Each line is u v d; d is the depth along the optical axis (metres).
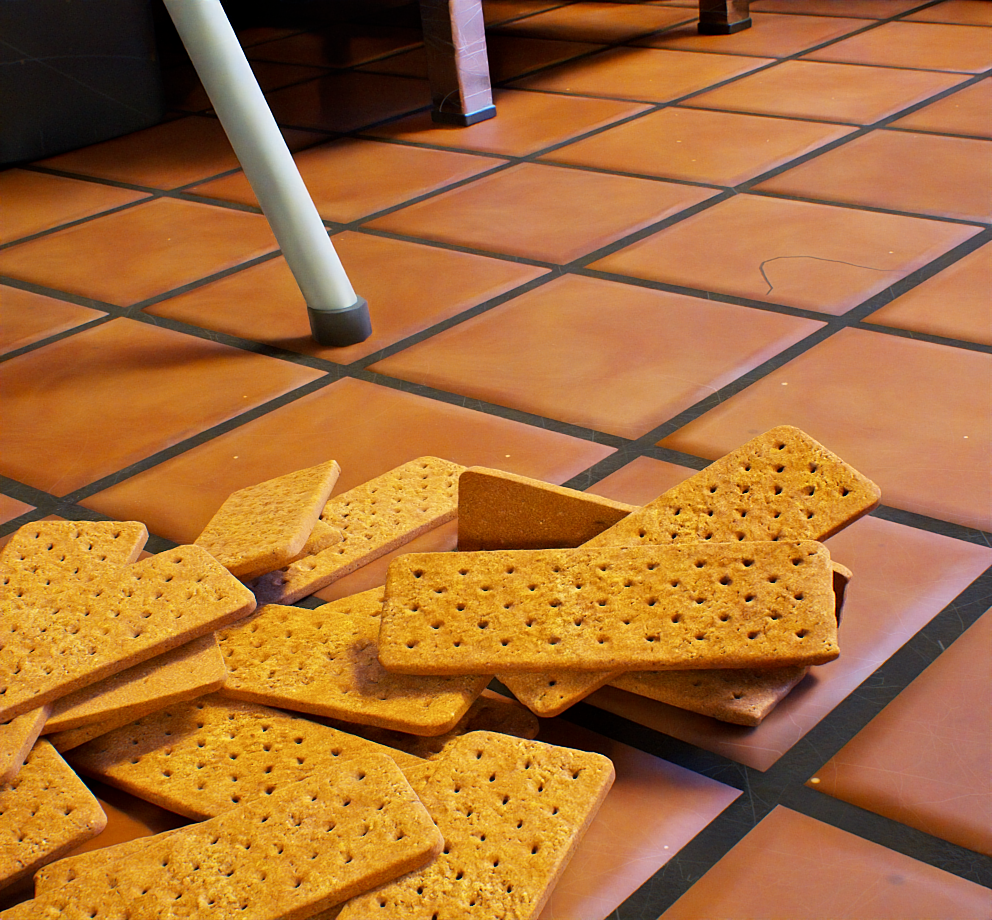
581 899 0.377
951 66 1.107
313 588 0.515
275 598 0.506
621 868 0.386
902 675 0.452
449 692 0.419
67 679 0.419
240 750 0.422
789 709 0.439
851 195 0.856
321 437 0.625
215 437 0.636
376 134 1.057
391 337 0.718
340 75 1.231
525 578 0.431
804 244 0.790
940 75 1.086
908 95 1.043
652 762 0.423
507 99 1.118
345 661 0.441
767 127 0.996
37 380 0.703
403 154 1.003
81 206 0.951
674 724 0.437
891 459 0.571
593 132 1.022
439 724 0.409
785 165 0.922
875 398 0.619
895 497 0.545
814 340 0.680
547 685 0.416
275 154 0.683
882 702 0.441
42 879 0.383
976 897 0.368
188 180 0.987
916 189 0.857
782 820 0.397
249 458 0.613
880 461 0.570
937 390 0.622
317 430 0.631
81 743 0.430
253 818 0.379
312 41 1.364
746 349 0.674
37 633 0.439
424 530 0.546
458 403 0.648
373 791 0.377
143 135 1.102
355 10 1.486
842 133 0.971
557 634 0.418
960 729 0.425
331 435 0.626
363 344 0.712
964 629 0.471
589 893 0.378
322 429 0.632
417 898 0.353
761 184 0.888
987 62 1.110
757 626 0.410
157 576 0.456
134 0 1.069
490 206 0.888
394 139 1.045
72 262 0.853
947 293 0.715
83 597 0.451
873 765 0.414
